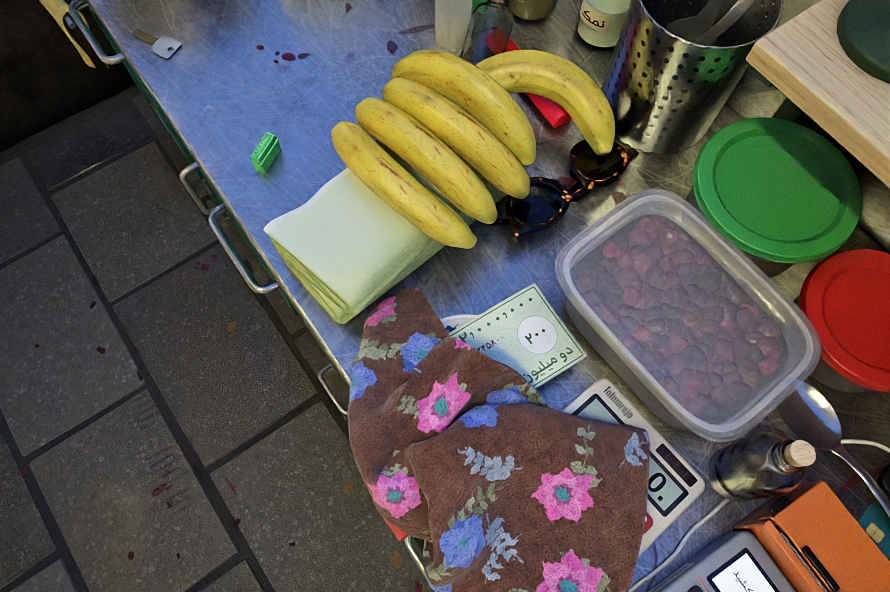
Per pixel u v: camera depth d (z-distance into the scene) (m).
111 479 1.317
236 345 1.431
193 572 1.253
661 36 0.477
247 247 1.524
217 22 0.640
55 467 1.324
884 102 0.360
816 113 0.369
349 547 1.276
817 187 0.501
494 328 0.497
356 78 0.617
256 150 0.558
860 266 0.494
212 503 1.305
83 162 1.604
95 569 1.252
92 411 1.369
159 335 1.436
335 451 1.346
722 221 0.483
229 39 0.632
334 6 0.651
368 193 0.494
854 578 0.408
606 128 0.550
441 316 0.525
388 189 0.453
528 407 0.452
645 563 0.457
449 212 0.466
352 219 0.485
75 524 1.282
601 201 0.570
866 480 0.468
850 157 0.534
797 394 0.502
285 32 0.637
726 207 0.493
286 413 1.375
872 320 0.479
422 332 0.487
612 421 0.479
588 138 0.559
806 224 0.488
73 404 1.374
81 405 1.373
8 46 1.423
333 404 1.383
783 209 0.493
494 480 0.437
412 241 0.488
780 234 0.485
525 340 0.494
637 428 0.469
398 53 0.630
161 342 1.430
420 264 0.532
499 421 0.439
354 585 1.250
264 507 1.301
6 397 1.377
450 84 0.493
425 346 0.479
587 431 0.452
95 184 1.582
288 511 1.299
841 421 0.498
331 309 0.507
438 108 0.472
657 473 0.465
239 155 0.581
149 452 1.339
